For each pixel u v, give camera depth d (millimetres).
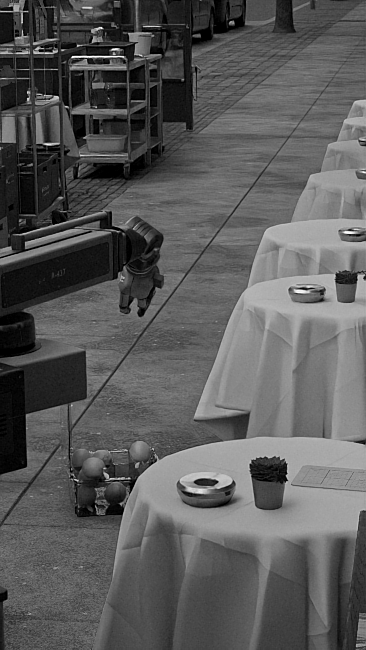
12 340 2754
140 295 3318
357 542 2434
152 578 3137
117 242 3074
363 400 4734
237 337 4971
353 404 4739
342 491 3216
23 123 11628
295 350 4771
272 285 5181
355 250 5837
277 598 2969
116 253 3055
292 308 4833
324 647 2976
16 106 10214
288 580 2978
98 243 2998
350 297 4920
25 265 2794
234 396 5012
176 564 3137
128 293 3323
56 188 10608
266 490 3097
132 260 3169
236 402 5017
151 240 3185
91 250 2977
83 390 2804
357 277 5289
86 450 5396
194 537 3023
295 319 4791
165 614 3183
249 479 3294
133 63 12980
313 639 3017
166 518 3091
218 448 3492
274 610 2969
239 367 4984
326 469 3343
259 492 3105
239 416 5299
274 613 2970
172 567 3163
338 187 7364
